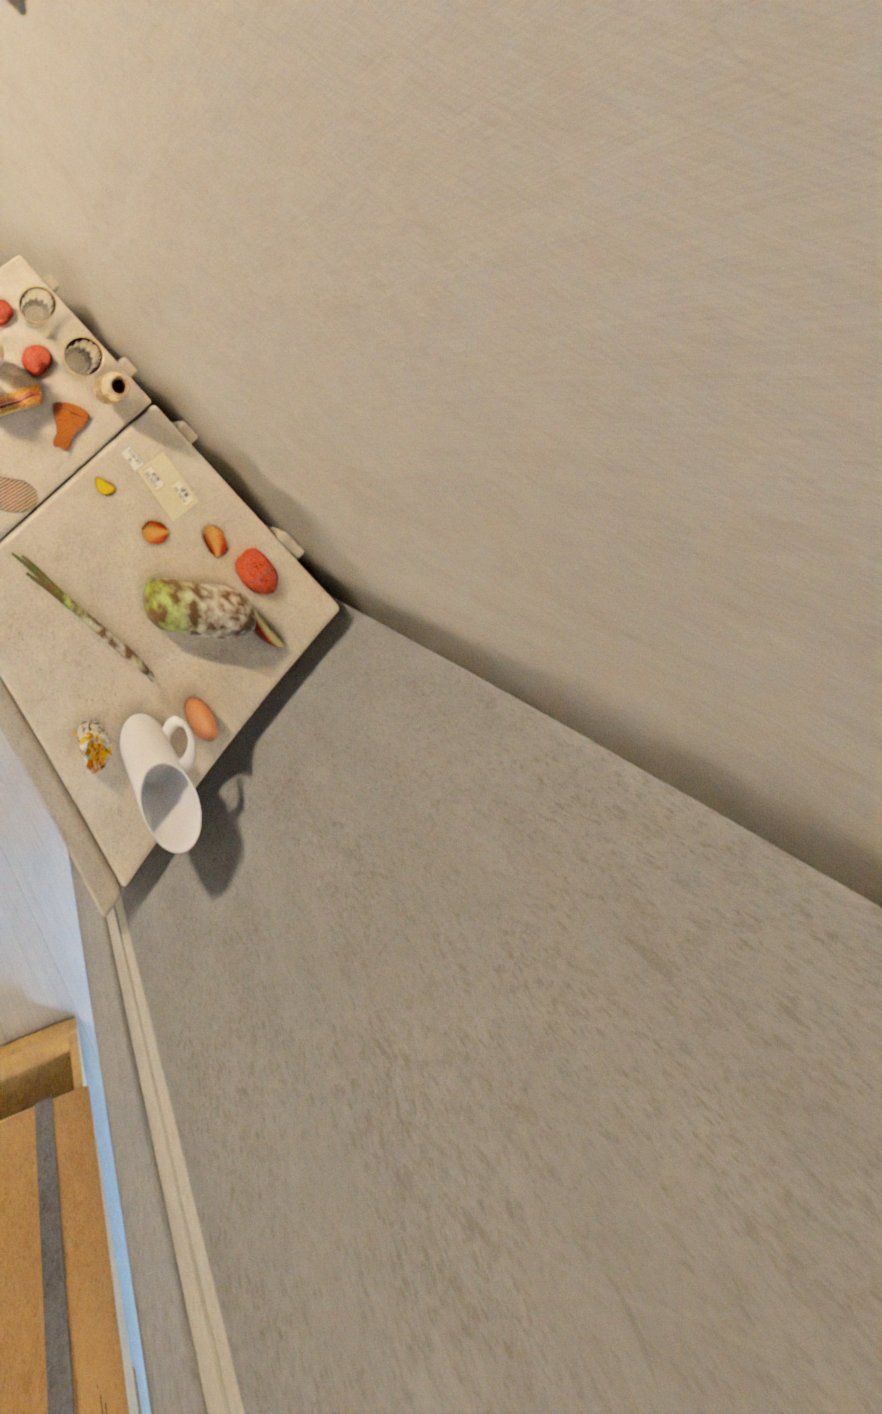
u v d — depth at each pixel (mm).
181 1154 475
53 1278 981
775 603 321
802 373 242
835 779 382
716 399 267
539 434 346
